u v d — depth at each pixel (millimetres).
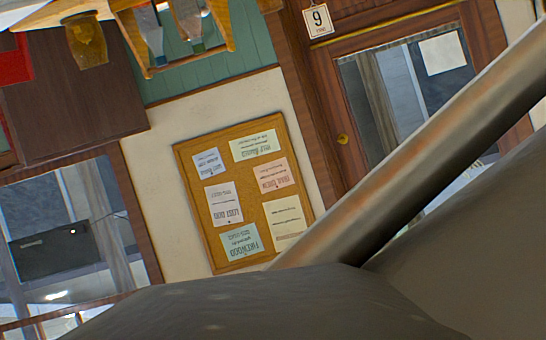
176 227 6972
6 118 5750
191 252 6972
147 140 6931
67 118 6159
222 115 6779
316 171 6668
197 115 6820
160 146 6914
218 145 6798
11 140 5774
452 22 6484
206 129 6820
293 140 6689
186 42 6764
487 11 6266
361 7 6618
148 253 7033
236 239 6863
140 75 6873
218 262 6918
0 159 7203
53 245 7329
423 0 6504
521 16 6237
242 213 6827
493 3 6251
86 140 6264
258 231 6819
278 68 6643
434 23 6509
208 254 6918
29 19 3107
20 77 3724
